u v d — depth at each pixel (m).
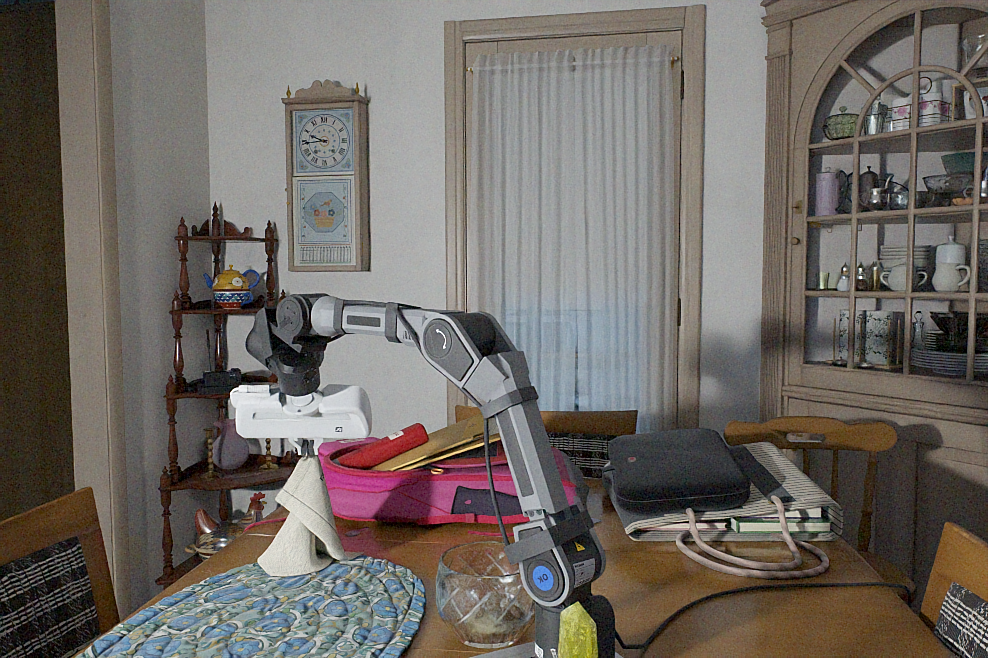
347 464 1.524
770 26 2.527
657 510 1.330
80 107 2.334
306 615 1.023
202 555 2.682
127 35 2.472
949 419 2.130
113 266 2.394
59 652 1.111
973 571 0.985
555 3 2.686
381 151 2.834
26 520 1.134
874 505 2.320
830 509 1.360
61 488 2.573
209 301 2.907
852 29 2.312
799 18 2.455
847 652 0.930
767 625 1.003
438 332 0.880
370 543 1.317
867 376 2.318
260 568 1.194
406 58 2.793
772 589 1.118
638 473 1.397
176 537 2.765
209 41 2.925
